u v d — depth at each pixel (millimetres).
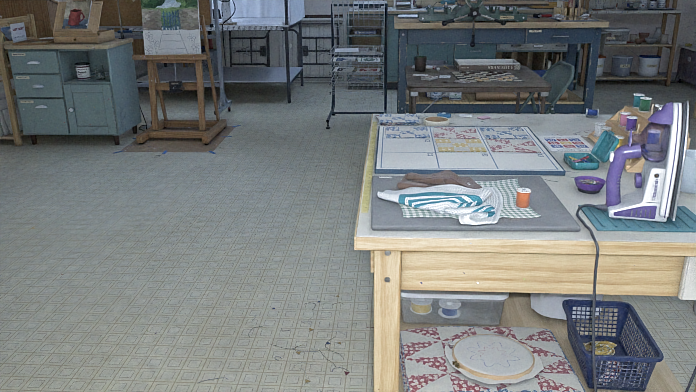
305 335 2456
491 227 1347
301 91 7325
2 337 2471
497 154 1858
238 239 3337
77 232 3455
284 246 3245
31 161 4762
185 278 2923
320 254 3149
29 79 4985
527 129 2137
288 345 2393
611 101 6563
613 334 1940
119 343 2420
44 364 2297
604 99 6665
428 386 1637
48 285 2876
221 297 2749
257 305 2680
